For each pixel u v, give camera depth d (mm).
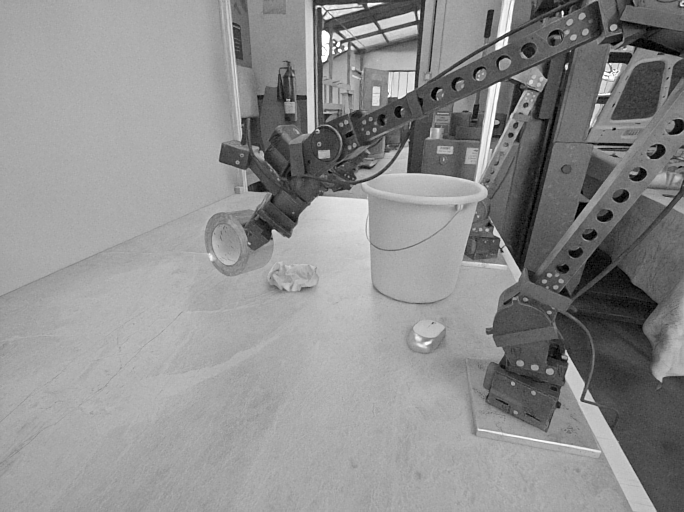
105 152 1098
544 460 470
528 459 471
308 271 949
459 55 2694
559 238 1769
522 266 1908
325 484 436
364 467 458
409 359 659
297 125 3204
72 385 583
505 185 1880
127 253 1113
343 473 450
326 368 633
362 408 549
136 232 1257
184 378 604
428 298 834
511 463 465
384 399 567
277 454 473
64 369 618
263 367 633
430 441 496
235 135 1820
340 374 619
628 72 2766
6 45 806
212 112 1630
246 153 544
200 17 1473
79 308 806
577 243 430
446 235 757
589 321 2069
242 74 2777
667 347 1334
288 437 498
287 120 3072
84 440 487
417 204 722
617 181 389
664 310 1360
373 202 801
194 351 671
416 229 749
